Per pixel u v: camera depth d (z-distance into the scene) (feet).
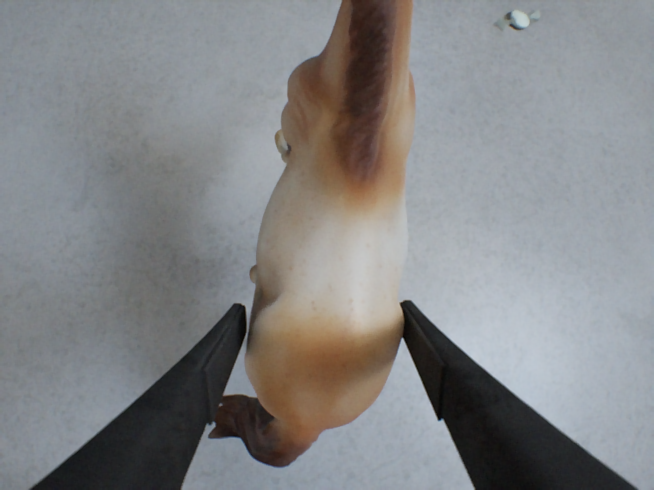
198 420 0.304
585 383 1.001
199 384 0.315
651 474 0.987
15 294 0.869
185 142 0.972
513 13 1.122
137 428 0.232
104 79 0.972
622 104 1.156
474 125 1.071
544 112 1.108
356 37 0.339
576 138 1.109
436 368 0.338
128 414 0.247
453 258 1.007
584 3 1.207
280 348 0.418
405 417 0.936
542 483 0.177
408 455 0.923
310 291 0.420
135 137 0.959
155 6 1.018
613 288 1.053
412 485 0.913
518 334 0.998
